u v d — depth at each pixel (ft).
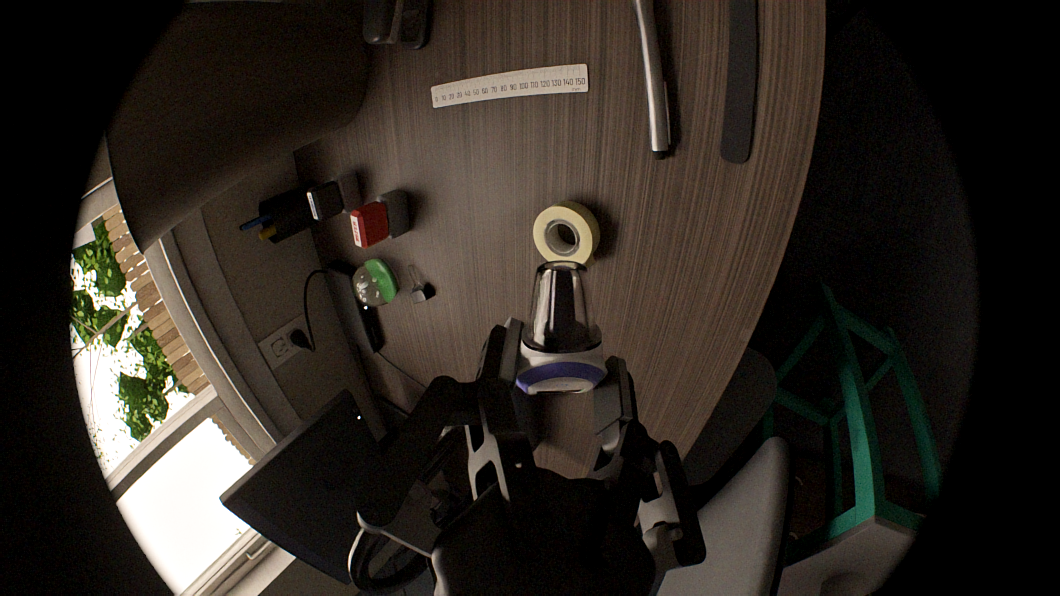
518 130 0.901
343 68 0.937
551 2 0.656
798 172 0.584
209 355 1.583
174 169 0.578
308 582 2.298
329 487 1.838
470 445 0.420
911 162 1.466
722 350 0.906
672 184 0.767
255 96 0.706
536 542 0.279
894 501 2.170
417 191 1.221
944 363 1.766
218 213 1.299
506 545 0.290
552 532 0.292
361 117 1.177
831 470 2.108
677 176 0.751
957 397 1.668
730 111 0.600
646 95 0.661
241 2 0.550
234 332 1.528
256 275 1.612
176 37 0.383
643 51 0.602
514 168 0.972
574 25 0.668
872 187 1.827
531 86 0.808
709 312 0.876
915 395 1.407
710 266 0.815
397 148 1.164
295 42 0.735
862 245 2.093
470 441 0.421
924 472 0.977
